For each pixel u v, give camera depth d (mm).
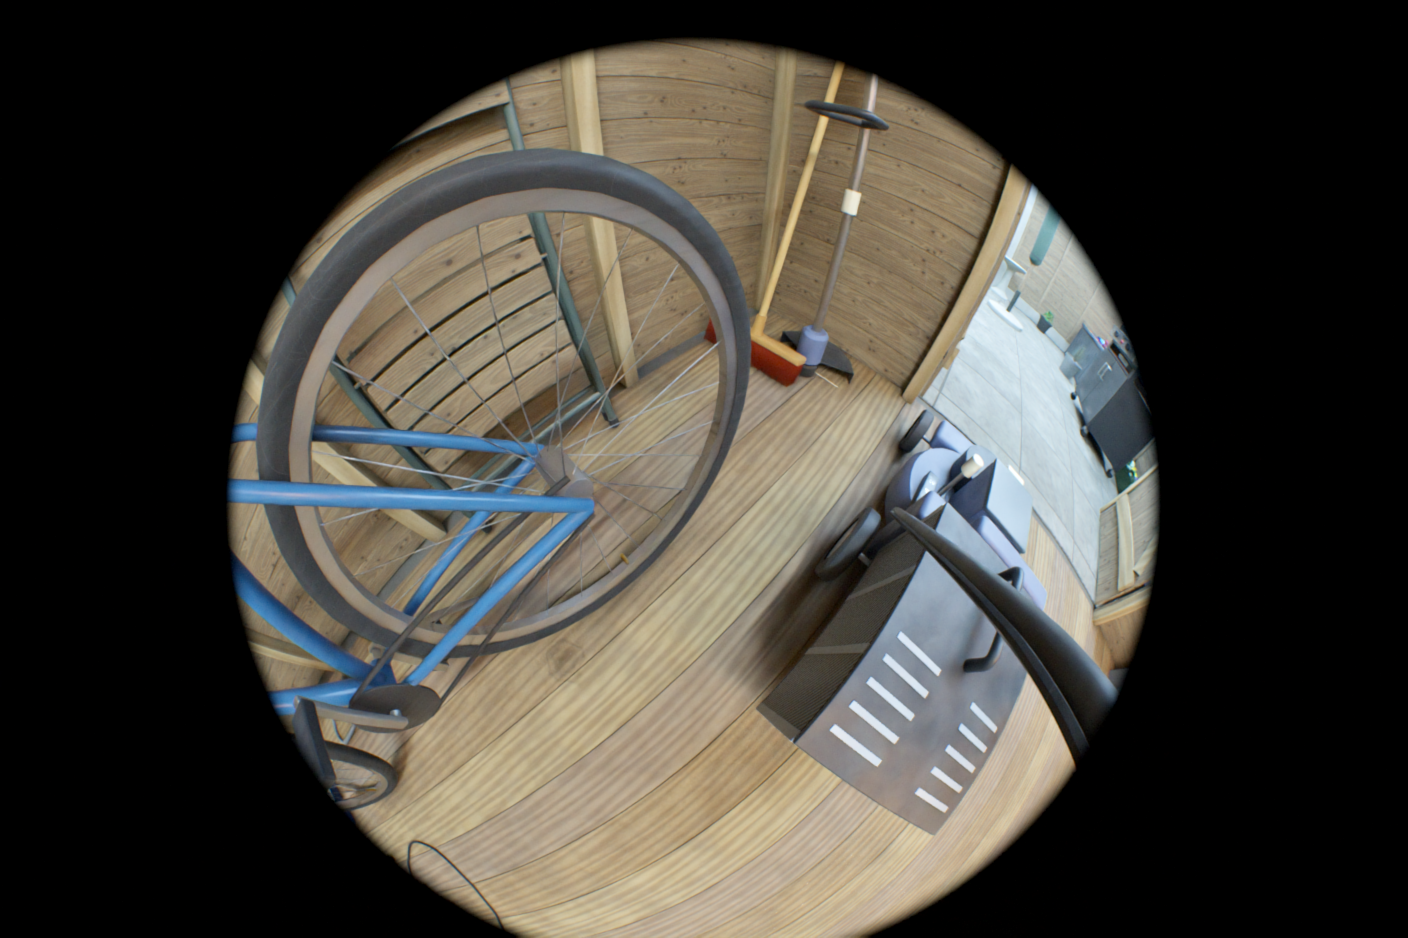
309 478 113
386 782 282
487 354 437
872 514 507
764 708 379
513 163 97
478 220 120
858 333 872
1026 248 1200
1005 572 273
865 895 230
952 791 170
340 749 171
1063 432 888
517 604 335
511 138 186
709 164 476
